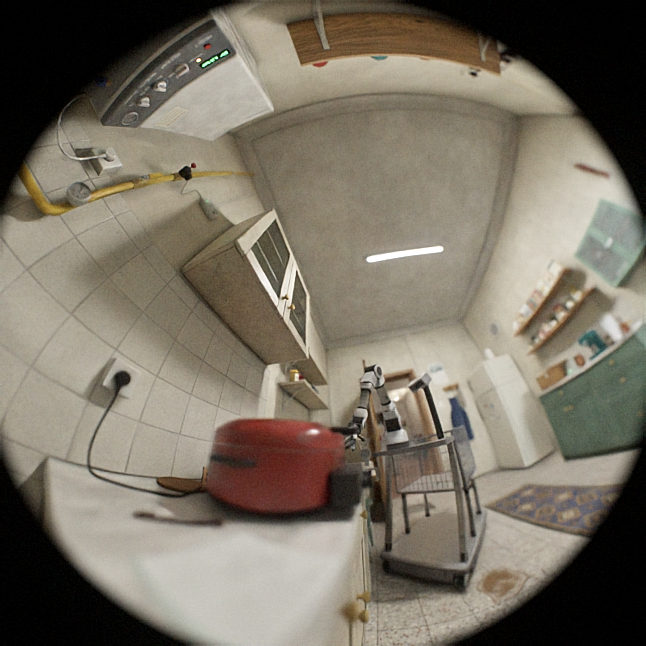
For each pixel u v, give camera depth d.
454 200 1.428
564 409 0.617
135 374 0.292
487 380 1.799
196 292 0.612
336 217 1.748
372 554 0.590
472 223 1.610
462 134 0.793
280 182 1.402
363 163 1.255
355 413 0.845
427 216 1.655
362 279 2.460
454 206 1.488
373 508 1.474
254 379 0.925
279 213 1.670
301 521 0.206
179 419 0.415
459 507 0.438
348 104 0.760
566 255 0.646
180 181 0.478
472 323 2.724
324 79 0.426
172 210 0.466
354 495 0.242
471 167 1.055
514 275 1.481
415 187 1.399
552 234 0.732
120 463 0.188
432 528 0.597
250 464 0.239
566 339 0.810
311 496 0.239
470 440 1.730
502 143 0.682
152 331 0.393
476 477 1.386
